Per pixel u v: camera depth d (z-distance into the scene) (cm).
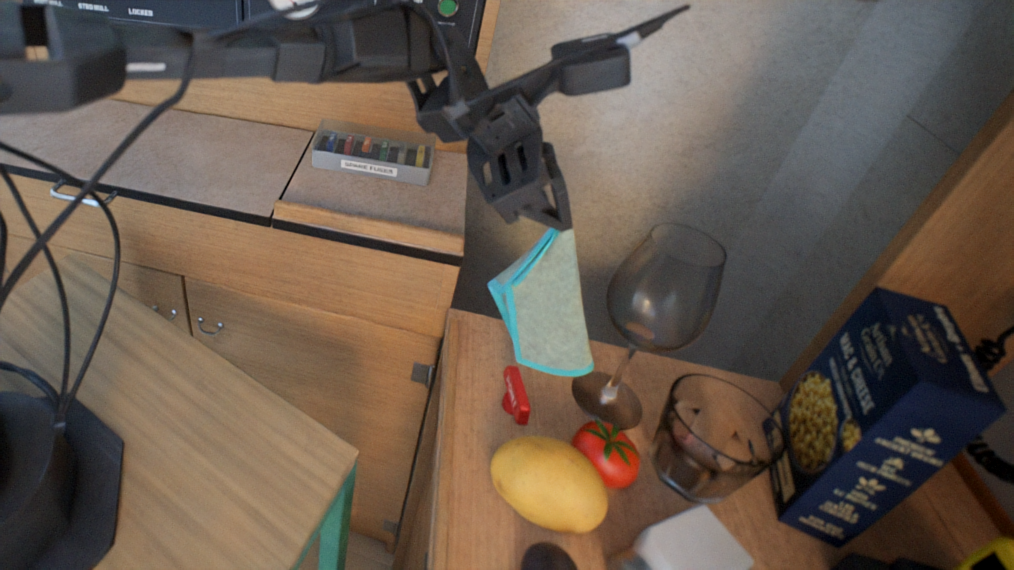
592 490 45.3
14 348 61.6
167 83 92.6
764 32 86.5
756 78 90.3
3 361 56.7
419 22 38.7
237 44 33.6
